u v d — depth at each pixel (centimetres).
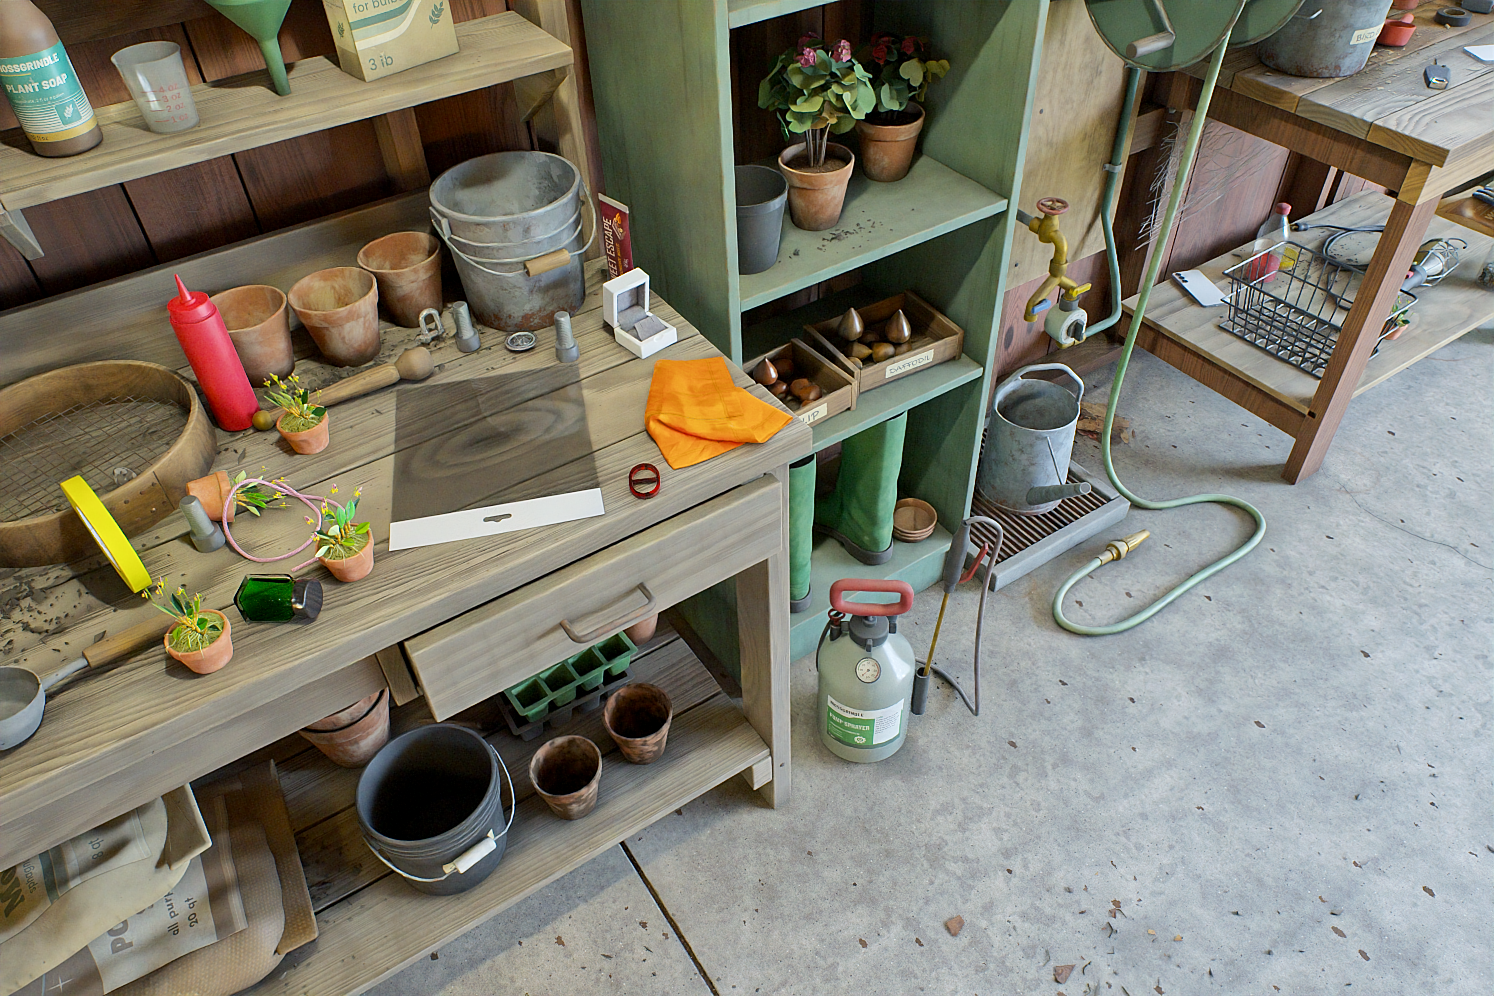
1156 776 187.5
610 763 171.6
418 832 162.4
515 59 127.2
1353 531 230.0
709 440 125.8
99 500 103.1
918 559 210.8
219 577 112.5
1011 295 253.3
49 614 109.4
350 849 162.0
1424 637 208.1
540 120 148.5
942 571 221.7
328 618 107.5
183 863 140.6
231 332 129.2
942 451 206.9
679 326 144.4
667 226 150.0
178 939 143.0
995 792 186.3
